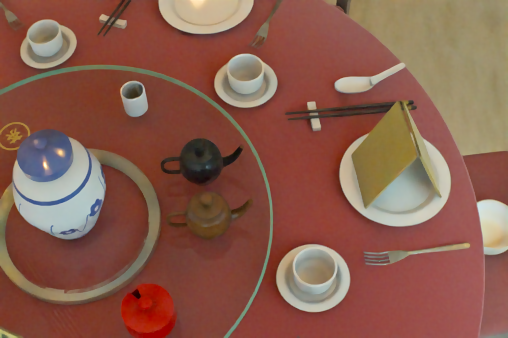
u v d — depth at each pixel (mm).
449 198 1293
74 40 1483
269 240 1224
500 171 1665
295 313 1183
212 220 1169
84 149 1130
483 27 2529
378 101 1409
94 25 1527
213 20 1517
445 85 2387
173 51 1483
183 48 1487
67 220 1115
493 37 2503
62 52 1478
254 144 1359
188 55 1477
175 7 1539
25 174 1069
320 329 1167
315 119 1374
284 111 1399
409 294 1196
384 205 1279
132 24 1526
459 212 1277
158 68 1460
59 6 1561
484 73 2414
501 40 2496
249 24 1520
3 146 1332
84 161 1112
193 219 1173
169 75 1449
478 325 1163
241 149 1241
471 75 2410
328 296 1189
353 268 1224
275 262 1232
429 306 1184
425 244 1245
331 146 1355
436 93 2369
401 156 1179
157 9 1548
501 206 1561
